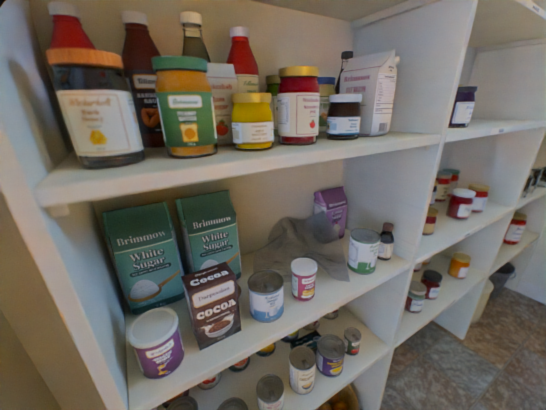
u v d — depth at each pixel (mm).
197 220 532
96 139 282
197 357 443
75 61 254
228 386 729
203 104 328
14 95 243
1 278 470
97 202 511
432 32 535
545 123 907
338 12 611
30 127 266
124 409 359
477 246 1200
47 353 556
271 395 651
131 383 403
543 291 1586
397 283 758
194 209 543
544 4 837
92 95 266
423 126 593
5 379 437
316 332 872
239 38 474
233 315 470
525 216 1370
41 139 292
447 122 558
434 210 824
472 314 1289
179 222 570
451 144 1190
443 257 1322
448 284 1124
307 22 620
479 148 1109
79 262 317
